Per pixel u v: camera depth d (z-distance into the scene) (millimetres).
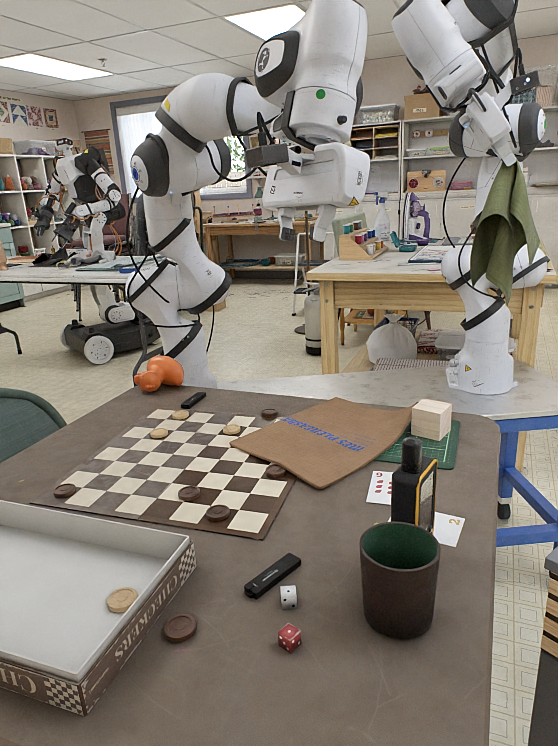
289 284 6466
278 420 1008
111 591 595
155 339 4178
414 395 1484
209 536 688
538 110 1222
